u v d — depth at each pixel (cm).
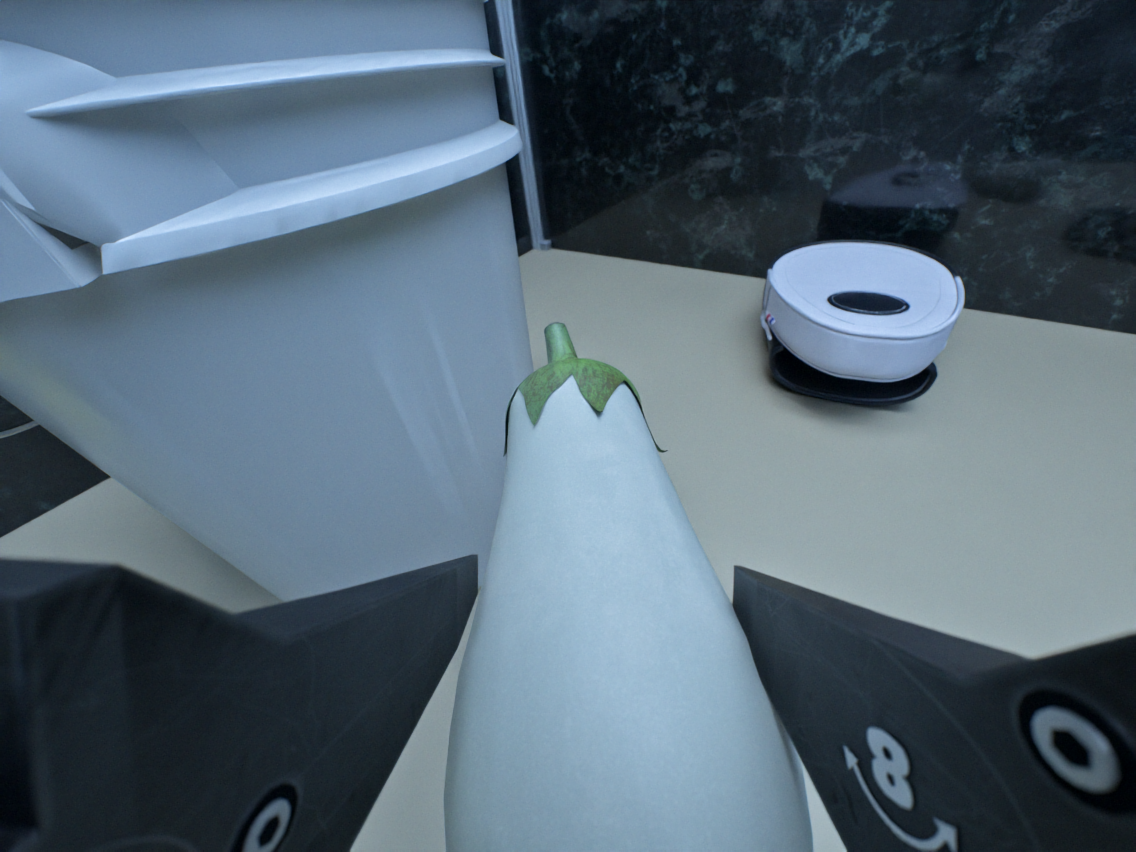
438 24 14.8
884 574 29.6
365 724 6.2
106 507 43.0
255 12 10.7
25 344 13.2
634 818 6.0
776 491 36.1
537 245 89.9
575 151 74.5
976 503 33.1
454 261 18.6
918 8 43.1
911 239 54.6
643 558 9.0
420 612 7.6
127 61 9.9
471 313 20.6
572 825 6.1
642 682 7.1
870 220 55.9
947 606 27.5
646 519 9.9
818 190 57.3
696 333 57.4
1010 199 47.3
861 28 46.3
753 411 44.2
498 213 21.3
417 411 20.2
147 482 18.5
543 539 9.7
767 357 51.4
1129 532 30.0
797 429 41.5
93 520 41.7
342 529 21.9
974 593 28.0
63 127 9.7
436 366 19.9
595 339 59.0
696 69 57.3
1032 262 49.2
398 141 14.7
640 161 69.0
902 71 46.4
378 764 6.5
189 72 10.5
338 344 16.3
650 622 7.9
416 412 20.2
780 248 64.4
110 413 15.3
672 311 63.0
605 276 75.9
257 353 15.0
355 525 22.1
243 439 16.9
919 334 33.1
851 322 36.0
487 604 9.6
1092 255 46.0
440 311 18.8
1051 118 42.2
